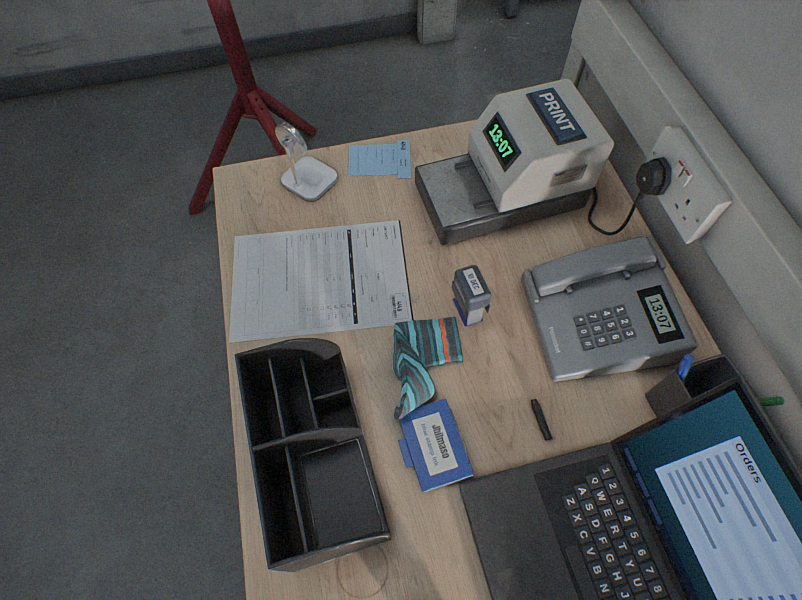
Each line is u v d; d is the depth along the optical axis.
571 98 0.833
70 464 1.460
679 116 0.734
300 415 0.753
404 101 2.152
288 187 0.955
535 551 0.653
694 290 0.857
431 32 2.285
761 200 0.657
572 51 1.055
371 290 0.858
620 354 0.746
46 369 1.600
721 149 0.700
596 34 0.891
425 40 2.312
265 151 2.028
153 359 1.610
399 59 2.282
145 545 1.356
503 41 2.329
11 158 2.032
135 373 1.589
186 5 2.048
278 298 0.853
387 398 0.769
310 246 0.903
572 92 0.840
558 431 0.741
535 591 0.631
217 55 2.242
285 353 0.694
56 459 1.467
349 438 0.680
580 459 0.706
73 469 1.453
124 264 1.783
